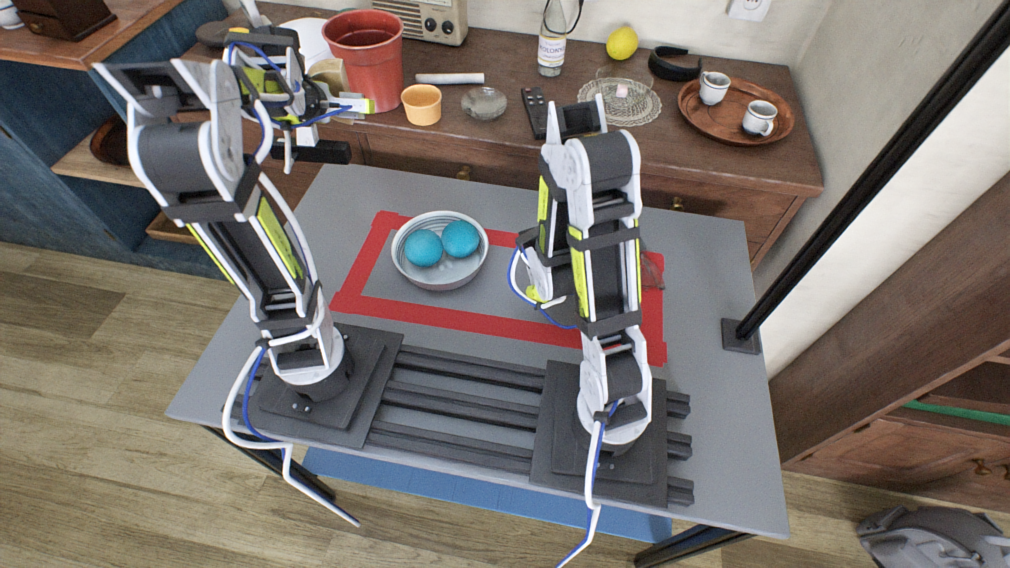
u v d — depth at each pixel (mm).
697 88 1134
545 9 1184
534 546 1258
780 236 1153
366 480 1128
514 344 792
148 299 1679
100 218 1539
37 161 1346
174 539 1243
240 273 523
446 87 1115
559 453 638
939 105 435
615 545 1265
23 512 1269
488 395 737
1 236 1777
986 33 393
